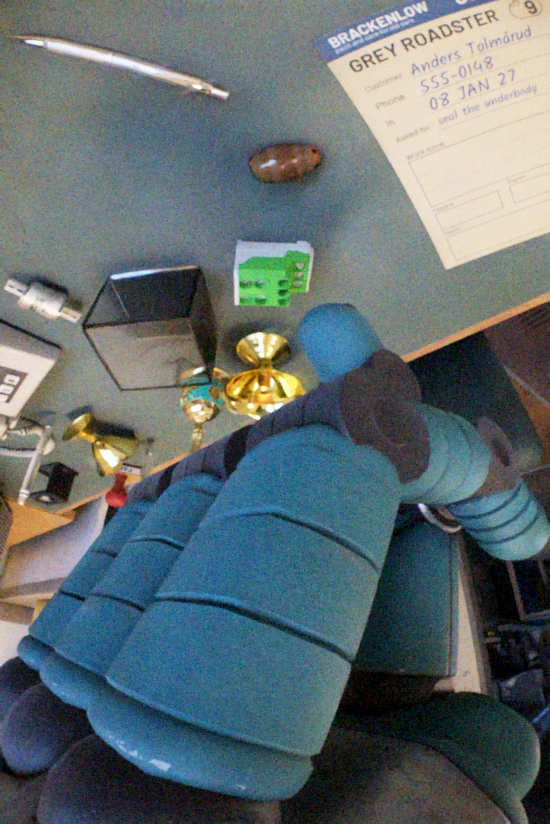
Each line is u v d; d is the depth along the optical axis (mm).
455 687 1784
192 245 297
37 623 97
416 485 89
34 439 538
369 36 165
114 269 313
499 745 77
